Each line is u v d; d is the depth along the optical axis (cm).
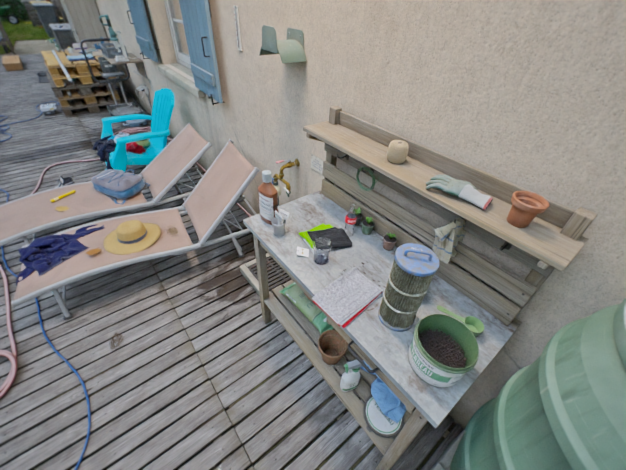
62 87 445.4
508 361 122.2
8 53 792.6
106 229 216.1
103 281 220.9
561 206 84.8
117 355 178.6
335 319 103.6
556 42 76.1
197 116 315.2
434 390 88.6
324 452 146.3
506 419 75.7
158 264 236.5
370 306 110.9
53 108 467.5
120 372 171.1
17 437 148.6
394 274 92.3
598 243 84.4
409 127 118.8
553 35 76.1
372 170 131.3
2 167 339.5
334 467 141.9
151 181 271.0
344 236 138.0
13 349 176.4
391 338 101.1
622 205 77.5
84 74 452.6
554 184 87.6
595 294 89.5
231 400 162.4
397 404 137.8
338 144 125.8
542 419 62.3
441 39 97.5
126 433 151.3
